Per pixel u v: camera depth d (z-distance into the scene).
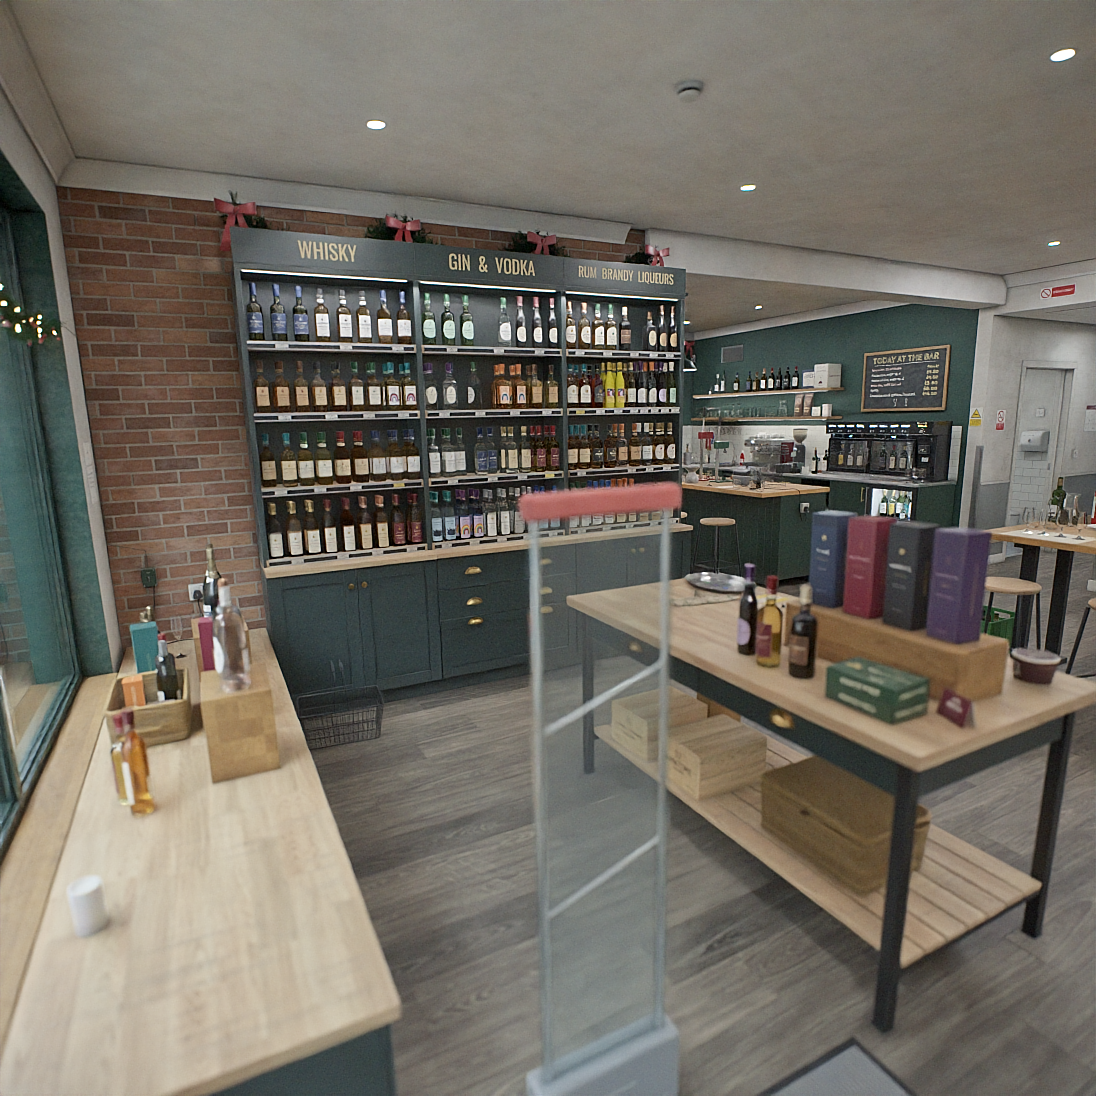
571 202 4.132
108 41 2.261
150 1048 1.306
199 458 3.775
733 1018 1.892
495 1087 1.709
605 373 4.798
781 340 9.240
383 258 3.727
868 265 5.724
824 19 2.238
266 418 3.609
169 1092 1.218
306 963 1.514
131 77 2.503
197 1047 1.308
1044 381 8.319
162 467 3.697
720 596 3.001
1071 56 2.472
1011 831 2.701
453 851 2.670
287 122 2.930
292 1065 1.317
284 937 1.593
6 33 2.136
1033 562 4.109
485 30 2.271
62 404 3.083
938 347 7.281
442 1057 1.795
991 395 6.959
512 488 4.447
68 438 3.115
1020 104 2.877
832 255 5.525
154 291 3.544
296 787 2.259
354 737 3.662
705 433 7.466
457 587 4.135
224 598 2.267
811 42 2.379
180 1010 1.393
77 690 3.146
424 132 3.074
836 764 1.889
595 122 3.010
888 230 4.887
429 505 4.090
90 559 3.234
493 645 4.321
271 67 2.469
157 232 3.506
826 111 2.934
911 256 5.718
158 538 3.746
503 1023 1.895
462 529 4.242
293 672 3.786
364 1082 1.397
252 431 3.586
